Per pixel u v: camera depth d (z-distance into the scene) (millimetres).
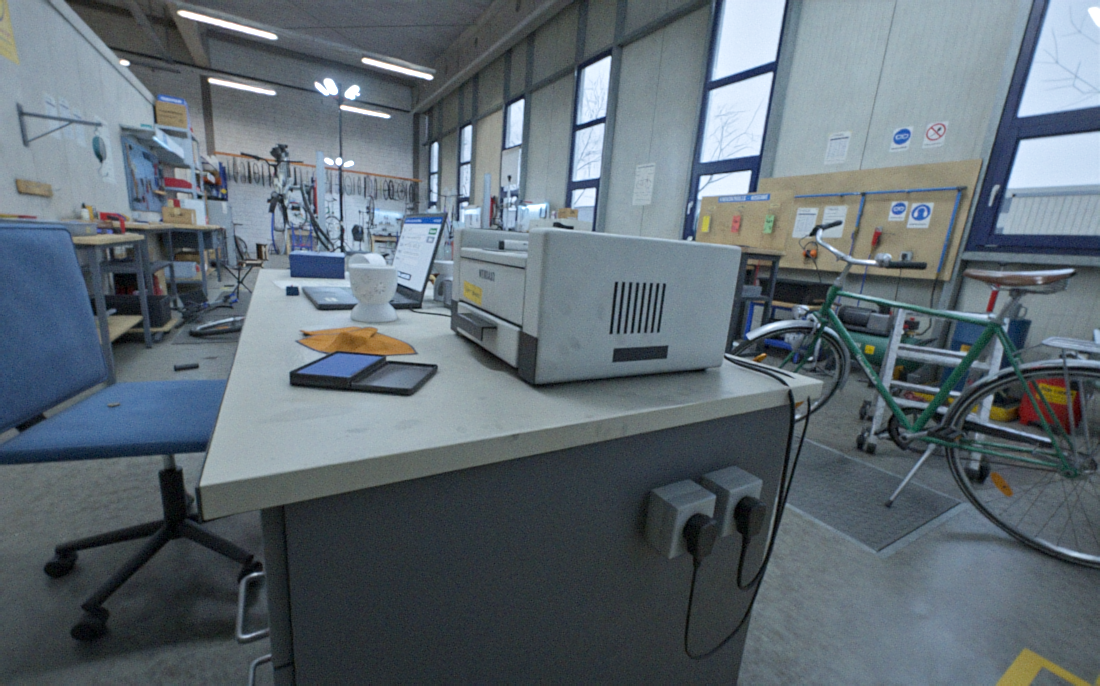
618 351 615
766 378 711
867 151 4267
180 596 1143
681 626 708
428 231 1179
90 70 4161
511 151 10195
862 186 4170
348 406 470
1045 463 1526
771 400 654
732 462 675
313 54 13508
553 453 492
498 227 9746
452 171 13960
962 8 3638
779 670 1063
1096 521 1848
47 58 3340
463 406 495
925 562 1502
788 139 4908
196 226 5393
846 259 1941
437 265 1266
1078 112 3073
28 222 2221
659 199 6585
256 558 1292
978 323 1662
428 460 395
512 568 501
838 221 2181
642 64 6735
